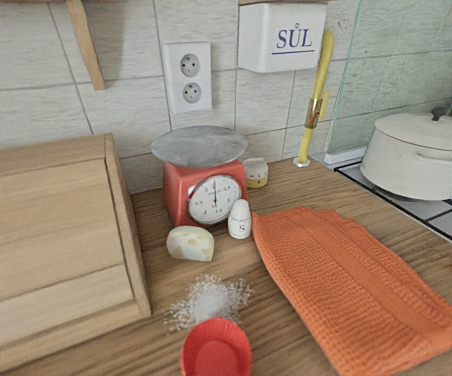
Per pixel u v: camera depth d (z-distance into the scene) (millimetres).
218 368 264
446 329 264
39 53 361
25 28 341
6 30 335
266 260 354
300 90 573
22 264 267
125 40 392
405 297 303
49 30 351
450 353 272
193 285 351
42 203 297
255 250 403
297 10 374
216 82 486
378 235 425
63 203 302
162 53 422
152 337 294
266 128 596
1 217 282
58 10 343
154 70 431
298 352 276
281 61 410
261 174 537
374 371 235
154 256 397
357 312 290
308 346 281
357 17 475
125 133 472
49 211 295
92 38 375
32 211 291
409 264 372
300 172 611
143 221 470
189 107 458
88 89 409
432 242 408
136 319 306
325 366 264
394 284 318
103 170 330
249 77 507
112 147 363
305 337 289
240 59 456
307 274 334
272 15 364
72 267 275
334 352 251
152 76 437
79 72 392
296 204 503
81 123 433
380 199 561
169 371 264
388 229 436
